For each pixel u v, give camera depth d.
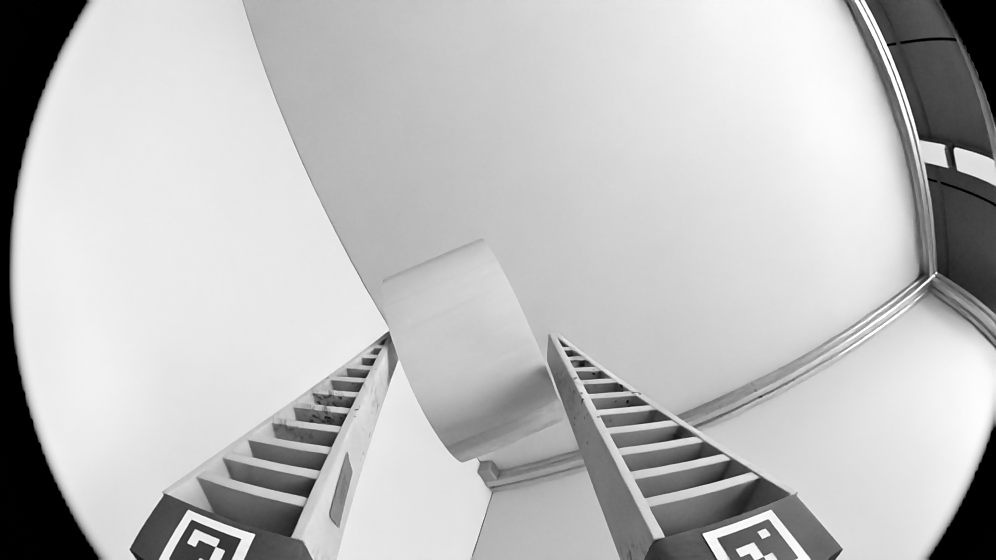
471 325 0.146
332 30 0.510
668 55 0.451
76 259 0.182
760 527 0.055
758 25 0.405
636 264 0.544
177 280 0.310
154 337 0.261
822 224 0.470
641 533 0.063
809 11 0.372
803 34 0.389
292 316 0.459
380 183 0.573
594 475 0.097
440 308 0.150
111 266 0.228
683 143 0.484
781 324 0.527
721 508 0.072
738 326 0.542
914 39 0.610
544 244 0.559
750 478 0.071
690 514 0.071
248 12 0.515
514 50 0.485
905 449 0.261
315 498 0.064
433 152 0.546
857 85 0.388
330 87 0.540
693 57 0.444
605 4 0.443
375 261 0.613
